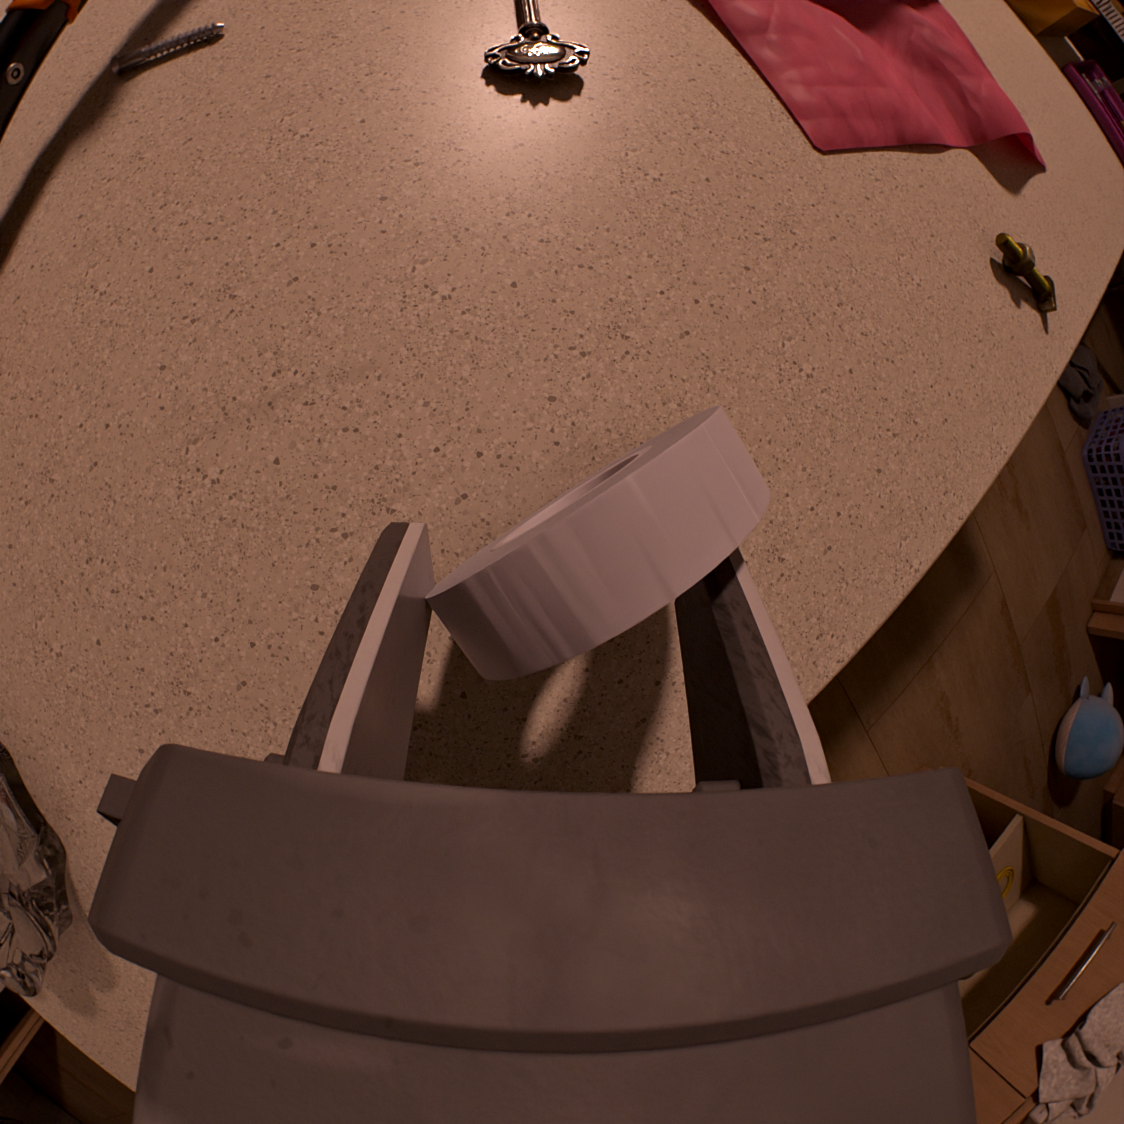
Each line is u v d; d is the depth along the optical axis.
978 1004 0.665
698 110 0.147
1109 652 1.306
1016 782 1.222
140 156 0.115
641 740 0.157
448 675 0.146
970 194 0.172
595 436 0.149
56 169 0.107
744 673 0.075
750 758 0.067
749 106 0.150
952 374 0.171
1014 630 1.157
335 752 0.060
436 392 0.140
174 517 0.130
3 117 0.070
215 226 0.124
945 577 1.083
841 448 0.163
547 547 0.077
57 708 0.125
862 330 0.162
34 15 0.051
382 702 0.077
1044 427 1.144
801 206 0.155
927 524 0.172
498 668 0.092
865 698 1.059
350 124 0.128
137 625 0.129
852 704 1.055
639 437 0.151
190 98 0.115
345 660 0.072
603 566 0.077
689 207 0.148
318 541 0.138
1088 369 1.082
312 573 0.138
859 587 0.167
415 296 0.137
